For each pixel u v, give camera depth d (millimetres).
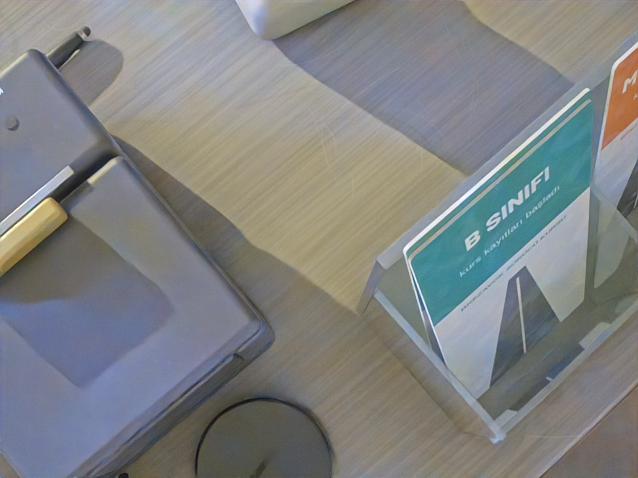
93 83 548
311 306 522
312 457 493
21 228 394
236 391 513
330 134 542
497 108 545
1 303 404
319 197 534
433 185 536
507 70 549
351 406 511
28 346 400
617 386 513
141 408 395
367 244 529
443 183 536
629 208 516
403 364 516
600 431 1434
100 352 400
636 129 412
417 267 333
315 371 515
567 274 461
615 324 520
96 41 553
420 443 507
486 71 549
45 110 421
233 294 406
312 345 518
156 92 547
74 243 409
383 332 519
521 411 511
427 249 328
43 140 419
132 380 398
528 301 448
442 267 348
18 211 409
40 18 557
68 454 391
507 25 555
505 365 498
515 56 551
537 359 516
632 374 514
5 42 554
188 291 405
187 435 508
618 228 531
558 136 338
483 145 540
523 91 547
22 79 424
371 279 525
